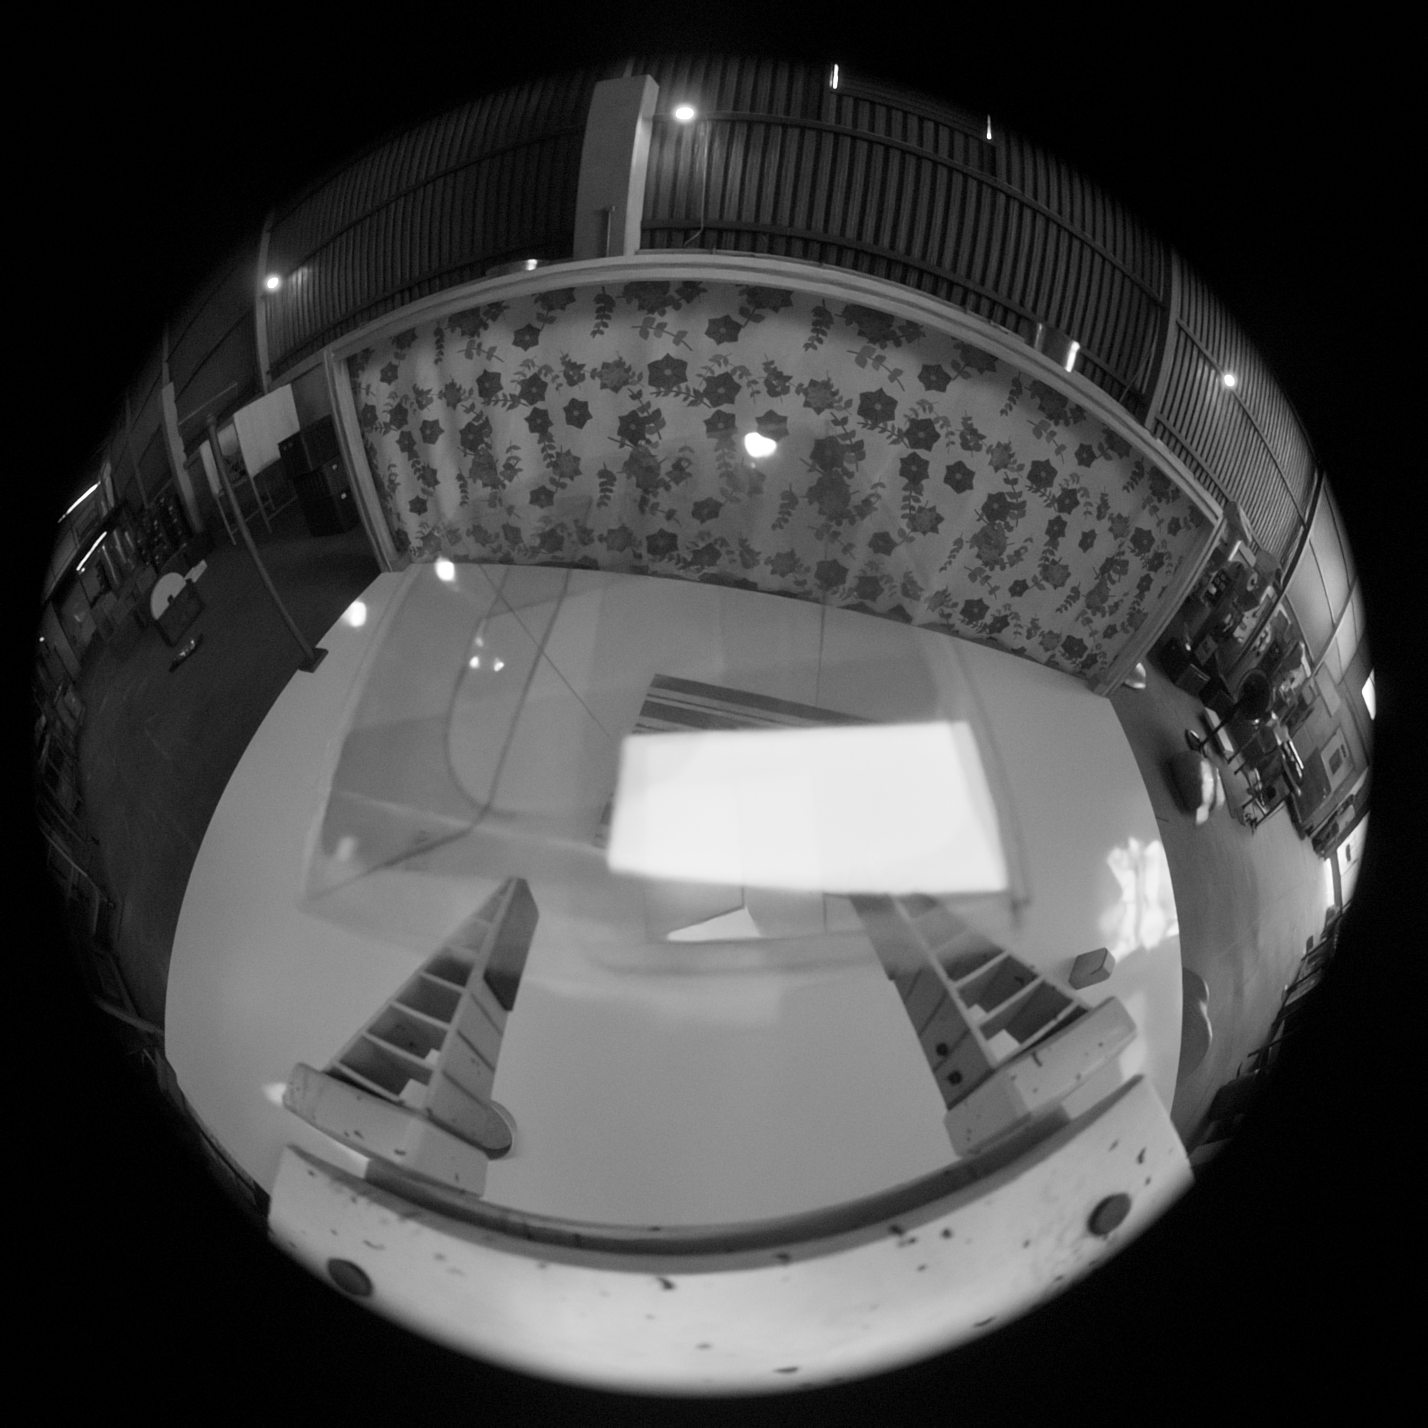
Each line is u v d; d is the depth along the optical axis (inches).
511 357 18.44
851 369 17.50
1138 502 16.03
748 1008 14.49
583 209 47.80
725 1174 9.79
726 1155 10.39
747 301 15.28
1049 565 23.69
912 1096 11.66
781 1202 8.78
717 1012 14.34
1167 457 10.87
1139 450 12.48
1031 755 23.46
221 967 9.46
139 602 64.76
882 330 14.84
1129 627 24.21
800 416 20.52
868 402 18.74
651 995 14.61
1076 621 26.77
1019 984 2.21
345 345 13.34
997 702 26.24
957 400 17.00
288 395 78.67
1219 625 73.44
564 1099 11.42
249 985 9.83
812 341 16.54
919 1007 2.55
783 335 16.35
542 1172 9.02
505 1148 9.27
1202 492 10.51
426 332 15.73
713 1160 10.22
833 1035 13.75
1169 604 18.94
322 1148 5.79
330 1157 5.64
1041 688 27.94
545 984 14.37
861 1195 8.64
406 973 13.41
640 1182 9.33
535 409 22.02
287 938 12.46
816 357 17.33
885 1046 13.31
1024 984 2.17
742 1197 9.02
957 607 29.15
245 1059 6.77
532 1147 9.74
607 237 57.03
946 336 14.02
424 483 26.26
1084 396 11.82
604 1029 13.53
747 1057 13.19
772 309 15.21
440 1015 2.58
